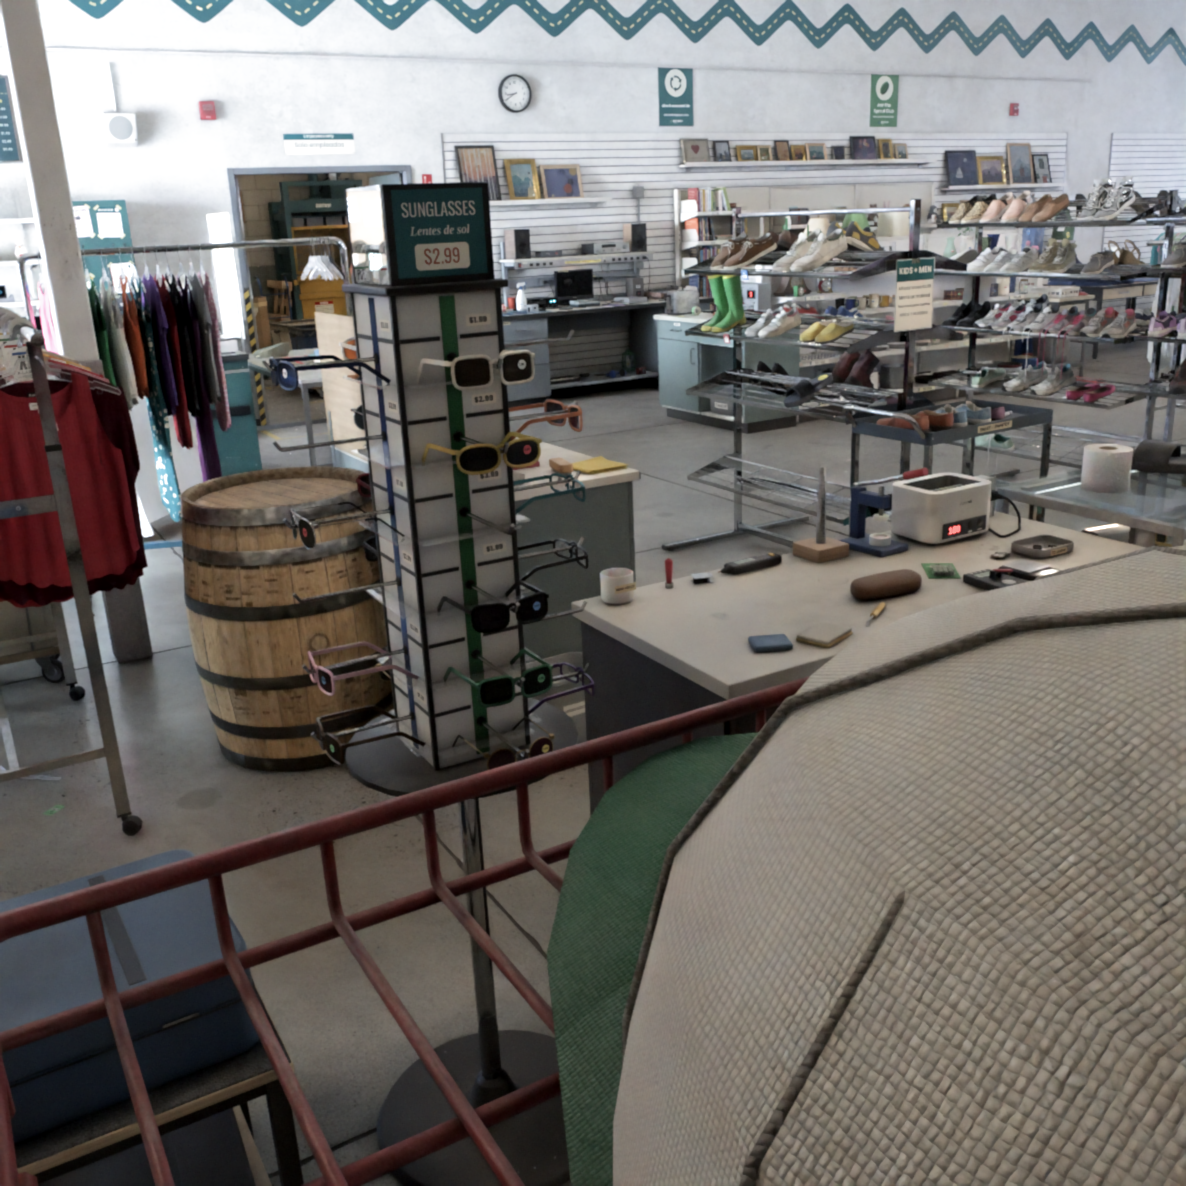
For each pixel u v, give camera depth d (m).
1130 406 9.403
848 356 5.371
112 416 3.228
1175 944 0.089
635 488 7.297
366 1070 2.353
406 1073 2.307
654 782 0.271
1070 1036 0.088
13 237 8.755
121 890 0.227
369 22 9.687
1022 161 13.870
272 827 3.333
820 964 0.109
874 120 12.657
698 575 2.418
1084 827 0.100
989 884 0.100
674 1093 0.124
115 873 1.858
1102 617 0.129
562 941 0.225
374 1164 0.190
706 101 11.529
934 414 4.535
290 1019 2.515
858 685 0.141
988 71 13.329
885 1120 0.097
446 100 10.189
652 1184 0.127
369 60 9.766
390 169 10.079
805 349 9.712
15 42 3.954
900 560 2.507
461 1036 2.440
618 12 10.807
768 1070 0.109
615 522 3.747
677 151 11.483
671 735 0.290
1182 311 5.551
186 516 3.516
